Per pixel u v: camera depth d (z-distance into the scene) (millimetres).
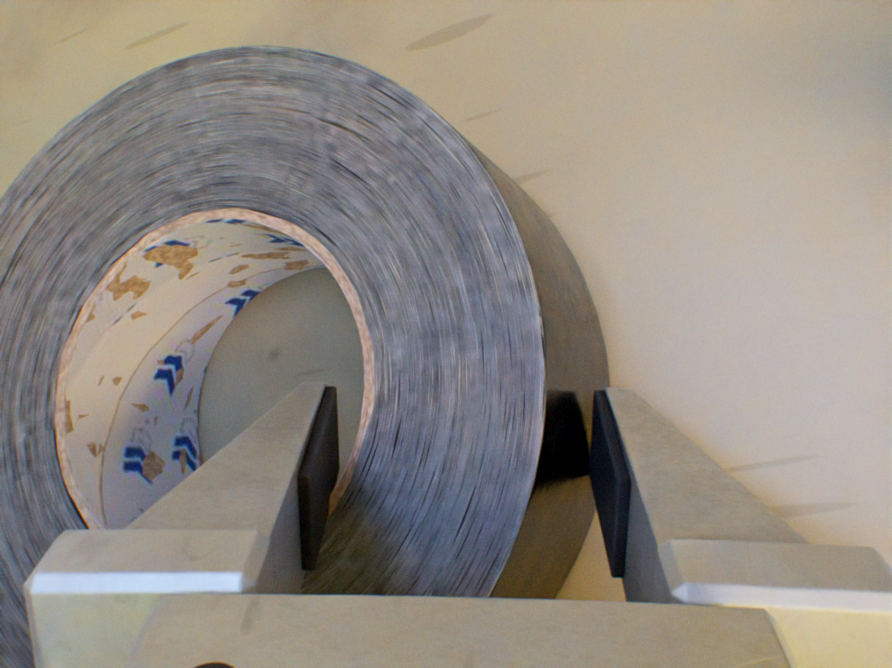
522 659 101
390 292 176
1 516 203
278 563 139
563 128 213
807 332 188
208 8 257
